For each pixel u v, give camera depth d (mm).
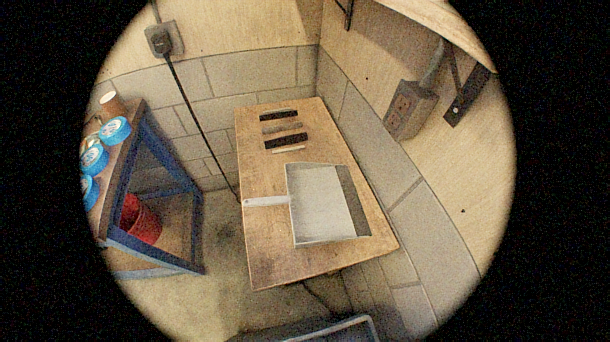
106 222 447
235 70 795
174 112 868
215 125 993
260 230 512
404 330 515
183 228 1086
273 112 806
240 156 665
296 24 709
